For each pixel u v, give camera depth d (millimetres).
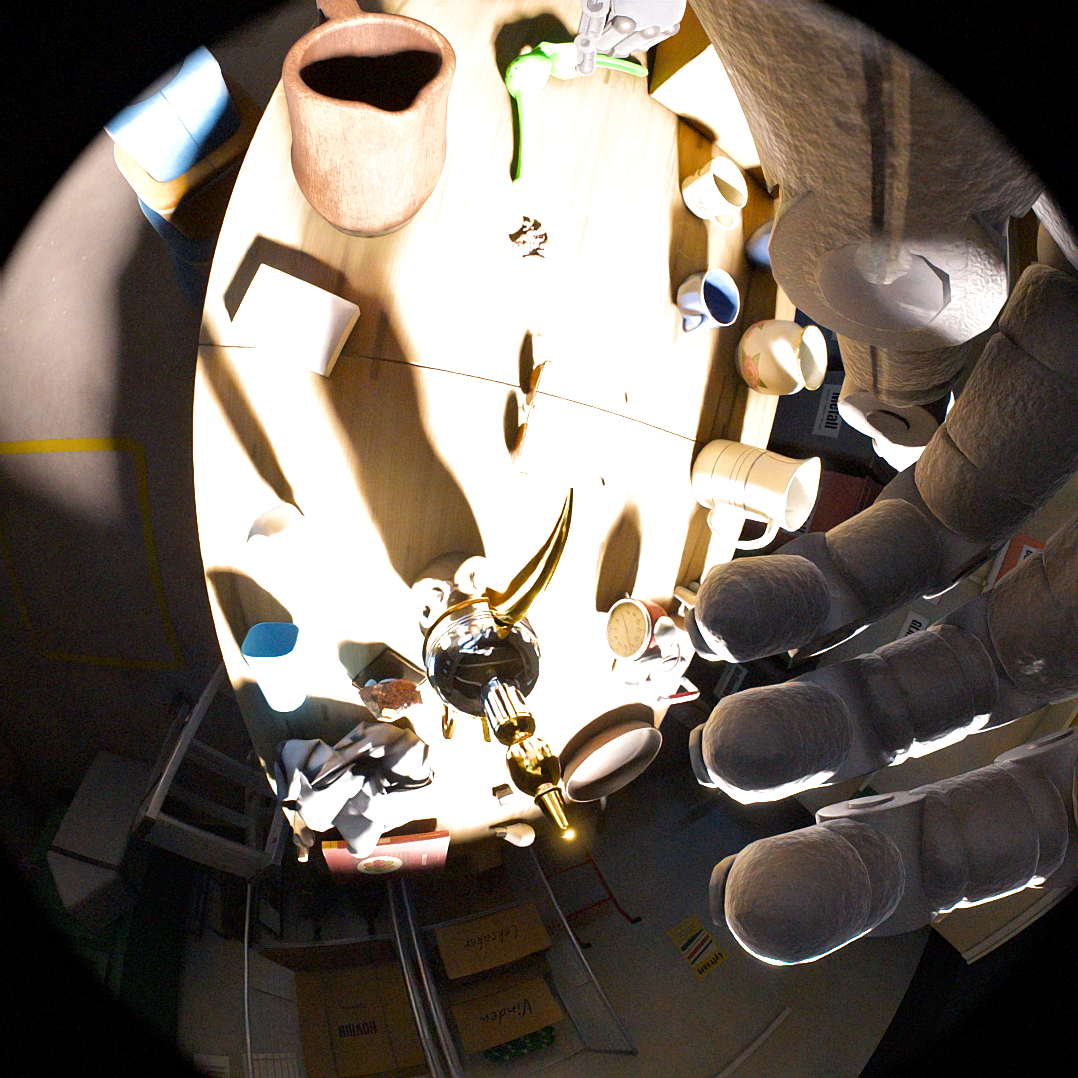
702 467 489
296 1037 590
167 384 672
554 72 183
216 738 1144
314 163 122
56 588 615
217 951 800
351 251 235
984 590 844
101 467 628
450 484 375
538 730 605
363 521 348
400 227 235
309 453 298
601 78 211
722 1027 931
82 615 703
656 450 473
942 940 972
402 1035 722
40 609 580
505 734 214
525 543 444
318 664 383
